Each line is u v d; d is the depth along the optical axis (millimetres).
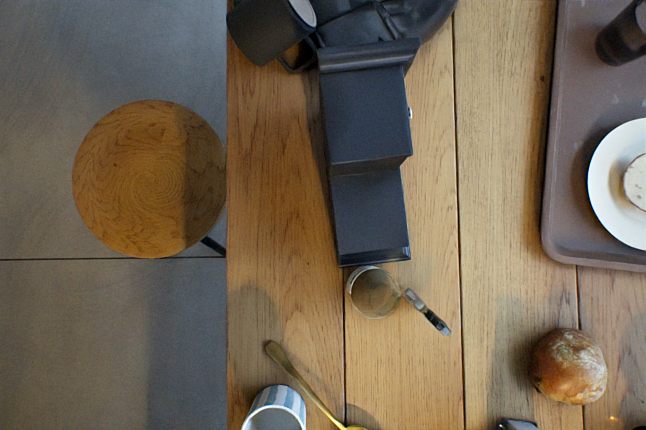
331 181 627
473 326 731
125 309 1466
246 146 745
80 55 1514
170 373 1455
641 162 715
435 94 754
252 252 735
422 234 740
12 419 1441
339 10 707
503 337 731
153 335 1462
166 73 1513
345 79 538
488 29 761
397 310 732
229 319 728
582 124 750
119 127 1038
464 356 729
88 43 1517
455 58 758
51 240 1476
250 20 663
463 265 737
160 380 1454
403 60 529
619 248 738
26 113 1500
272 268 733
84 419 1444
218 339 1463
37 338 1457
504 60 758
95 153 1034
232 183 741
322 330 728
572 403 688
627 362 731
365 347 728
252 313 729
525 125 752
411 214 741
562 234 739
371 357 727
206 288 1472
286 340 727
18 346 1455
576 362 670
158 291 1470
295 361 725
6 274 1468
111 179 1032
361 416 721
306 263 734
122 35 1519
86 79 1509
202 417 1448
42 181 1487
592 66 756
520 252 739
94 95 1506
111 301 1467
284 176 742
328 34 713
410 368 727
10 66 1509
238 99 749
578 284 738
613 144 731
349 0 704
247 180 741
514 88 755
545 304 735
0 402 1444
